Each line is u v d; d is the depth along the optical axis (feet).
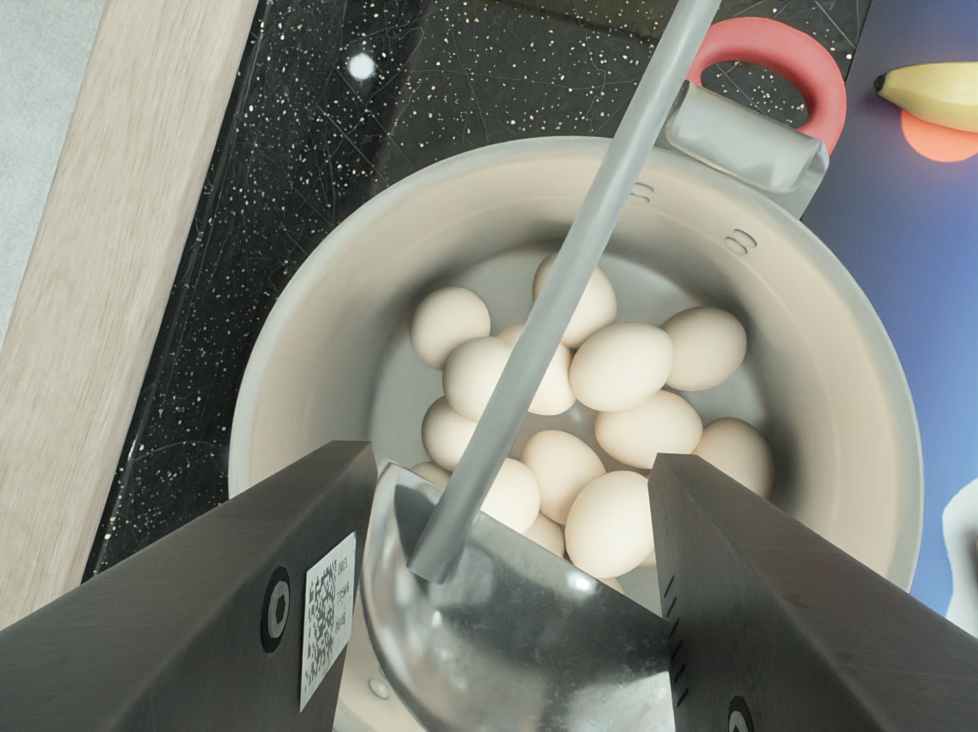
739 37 0.893
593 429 1.334
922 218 1.293
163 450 1.232
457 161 0.861
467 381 1.079
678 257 1.212
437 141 1.392
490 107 1.383
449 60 1.393
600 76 1.363
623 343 1.135
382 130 1.403
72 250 1.012
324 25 1.337
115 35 1.013
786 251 0.856
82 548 1.038
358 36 1.412
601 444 1.242
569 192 1.017
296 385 1.005
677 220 1.017
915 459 0.796
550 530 1.230
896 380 0.801
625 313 1.333
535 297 1.251
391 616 0.379
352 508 0.345
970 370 1.279
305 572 0.268
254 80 1.160
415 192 0.879
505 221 1.145
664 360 1.141
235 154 1.170
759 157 0.725
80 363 1.007
